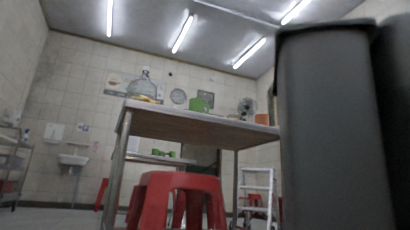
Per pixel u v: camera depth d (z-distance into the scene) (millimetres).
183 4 4010
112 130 4808
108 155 4652
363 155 597
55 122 4493
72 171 4281
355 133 615
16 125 4218
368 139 607
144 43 5237
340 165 600
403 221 655
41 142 4324
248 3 3950
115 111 4932
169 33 4850
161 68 5563
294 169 637
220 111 5781
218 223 1694
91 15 4494
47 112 4493
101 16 4502
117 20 4579
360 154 599
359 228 553
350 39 693
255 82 6394
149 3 4109
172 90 5464
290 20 4250
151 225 746
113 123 4852
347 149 607
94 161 4538
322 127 638
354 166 593
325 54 694
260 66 5802
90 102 4811
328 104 651
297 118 666
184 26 4590
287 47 743
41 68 4671
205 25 4547
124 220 3225
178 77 5649
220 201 857
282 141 811
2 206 3651
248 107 5671
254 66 5823
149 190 806
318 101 660
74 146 4491
